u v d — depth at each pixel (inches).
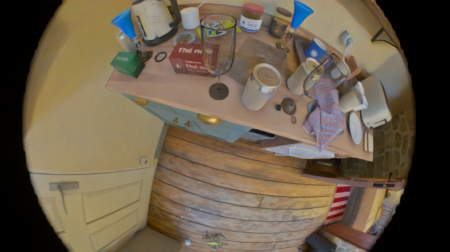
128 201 24.73
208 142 45.25
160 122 39.87
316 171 41.17
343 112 12.64
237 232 35.35
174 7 10.57
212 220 37.16
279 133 12.32
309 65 8.90
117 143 20.64
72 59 5.73
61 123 6.21
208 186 41.02
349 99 10.45
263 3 12.92
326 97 12.47
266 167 42.67
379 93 6.89
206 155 44.01
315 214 34.91
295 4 7.37
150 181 38.75
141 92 13.29
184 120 25.52
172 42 15.58
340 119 10.34
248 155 43.99
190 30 16.35
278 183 40.82
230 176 42.04
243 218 37.26
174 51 11.27
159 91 13.25
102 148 16.03
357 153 10.83
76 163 9.10
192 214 37.75
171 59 11.25
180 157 43.90
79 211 6.60
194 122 24.45
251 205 38.78
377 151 17.14
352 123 11.99
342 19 7.07
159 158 43.45
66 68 5.23
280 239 32.78
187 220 36.91
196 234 34.98
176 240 33.13
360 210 27.44
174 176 41.77
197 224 36.47
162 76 13.81
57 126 5.42
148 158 33.04
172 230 35.02
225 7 15.49
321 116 11.57
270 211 37.67
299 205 37.40
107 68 13.47
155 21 11.72
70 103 7.62
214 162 43.37
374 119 8.77
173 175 41.86
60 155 5.73
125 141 23.47
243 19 14.00
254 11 11.82
